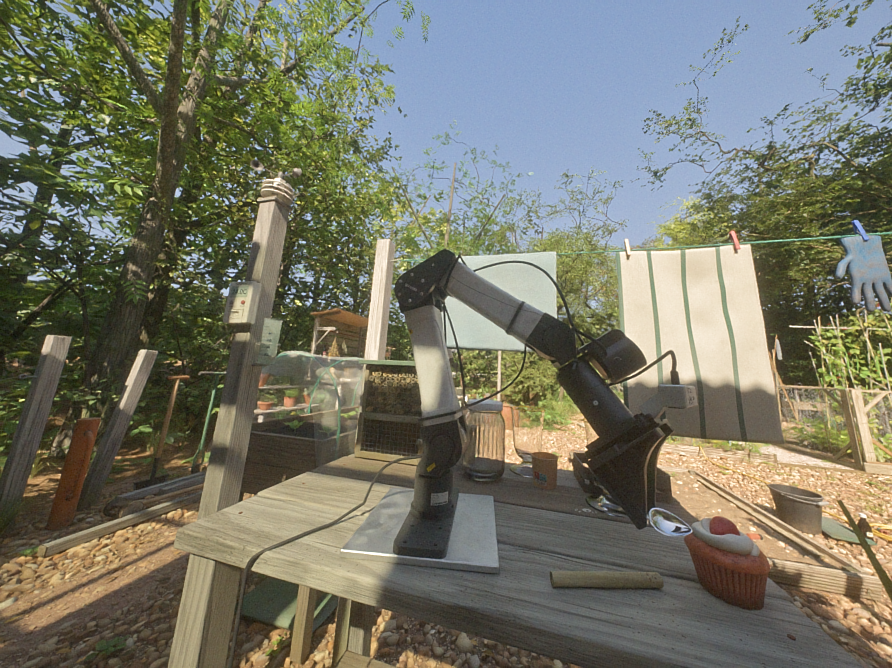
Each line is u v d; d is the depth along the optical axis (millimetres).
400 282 493
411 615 306
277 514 456
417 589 313
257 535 398
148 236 3201
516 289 1033
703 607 306
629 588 329
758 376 826
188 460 2766
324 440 1044
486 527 427
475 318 1049
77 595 1185
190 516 1846
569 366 434
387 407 786
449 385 469
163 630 1051
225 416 781
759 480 2986
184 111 3532
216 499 735
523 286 1031
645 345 912
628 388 904
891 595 503
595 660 259
